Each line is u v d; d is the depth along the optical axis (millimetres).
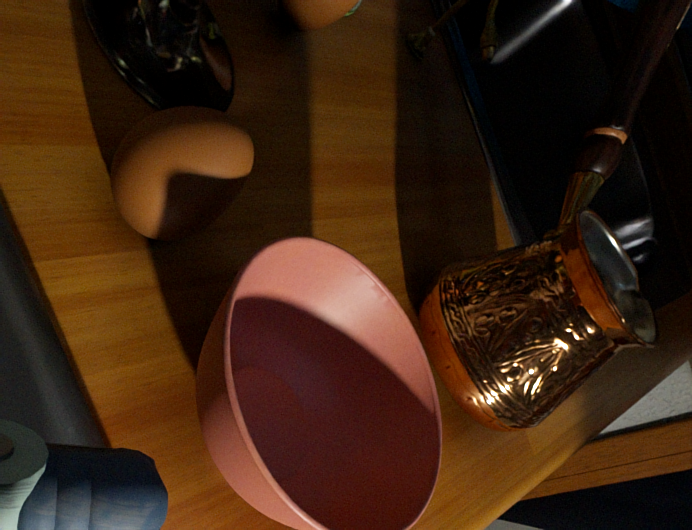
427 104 396
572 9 648
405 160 367
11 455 59
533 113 713
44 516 59
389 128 362
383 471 250
